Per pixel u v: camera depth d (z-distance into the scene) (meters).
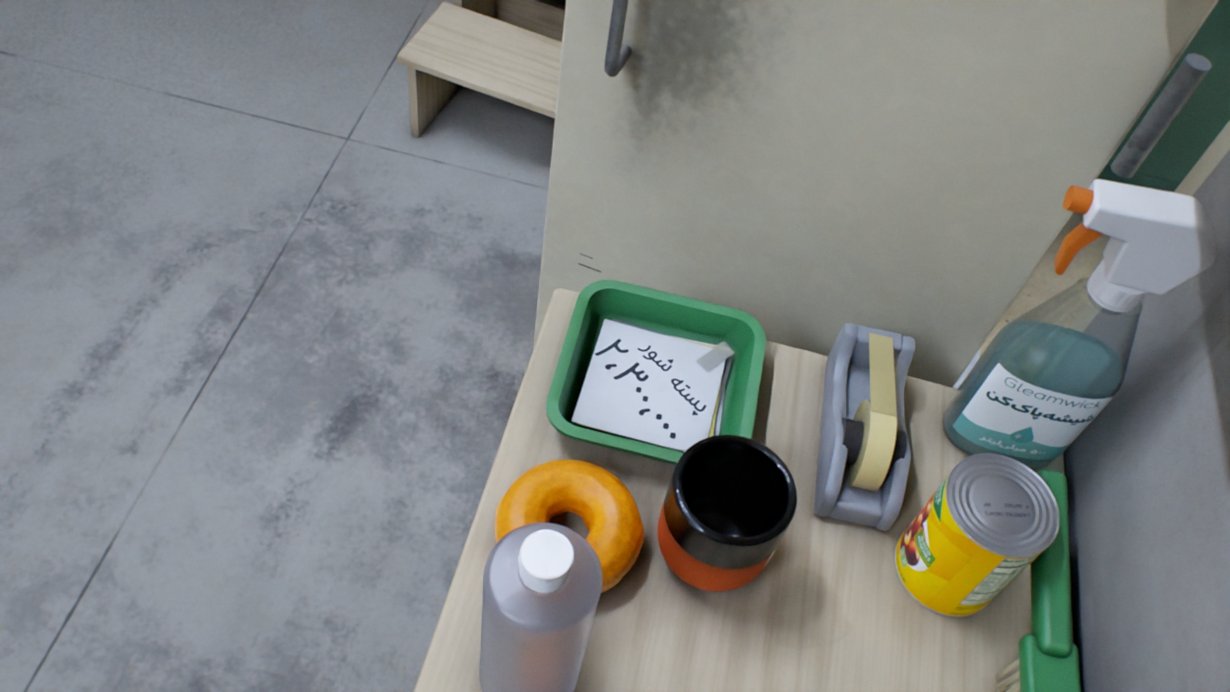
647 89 0.884
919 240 0.901
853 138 0.846
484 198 2.044
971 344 0.971
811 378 0.846
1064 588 0.679
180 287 1.826
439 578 1.566
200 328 1.780
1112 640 0.698
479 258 1.950
